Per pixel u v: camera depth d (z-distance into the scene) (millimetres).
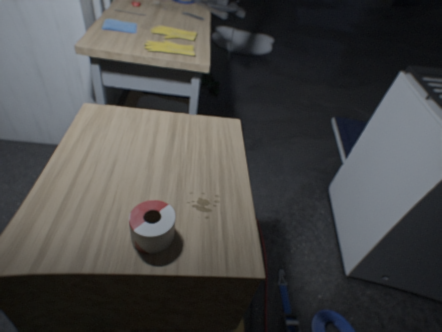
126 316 758
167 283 644
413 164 1254
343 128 2228
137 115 1017
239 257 665
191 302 718
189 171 848
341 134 2160
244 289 679
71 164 801
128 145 893
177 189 789
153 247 622
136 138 924
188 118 1050
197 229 703
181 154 898
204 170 860
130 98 2252
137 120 995
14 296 639
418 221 1257
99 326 792
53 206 695
